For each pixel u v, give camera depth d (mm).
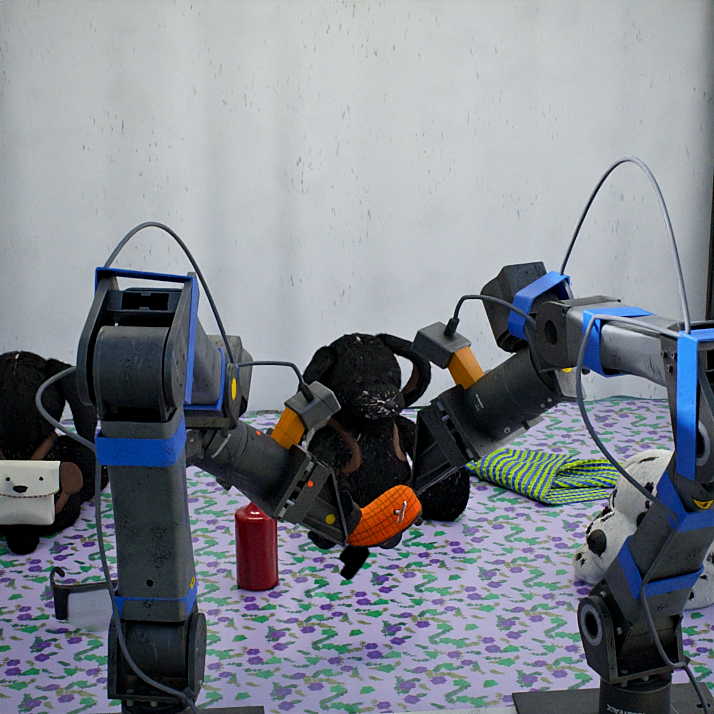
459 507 2082
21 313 2402
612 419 2448
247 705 1667
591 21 2360
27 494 2015
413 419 2455
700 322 1326
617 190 2439
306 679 1717
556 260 2462
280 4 2313
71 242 2385
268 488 1674
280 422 1701
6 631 1822
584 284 2473
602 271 2469
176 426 1357
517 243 2446
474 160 2410
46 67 2303
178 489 1377
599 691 1595
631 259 2481
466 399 1612
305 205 2394
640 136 2422
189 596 1424
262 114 2357
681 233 2455
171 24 2302
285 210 2400
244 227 2402
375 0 2327
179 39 2313
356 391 2064
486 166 2414
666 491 1352
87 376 1322
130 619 1420
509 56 2366
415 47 2345
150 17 2297
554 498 2161
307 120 2359
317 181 2390
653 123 2411
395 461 2105
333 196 2406
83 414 2050
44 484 2015
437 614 1855
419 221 2421
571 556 1997
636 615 1435
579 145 2413
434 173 2400
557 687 1697
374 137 2387
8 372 2011
